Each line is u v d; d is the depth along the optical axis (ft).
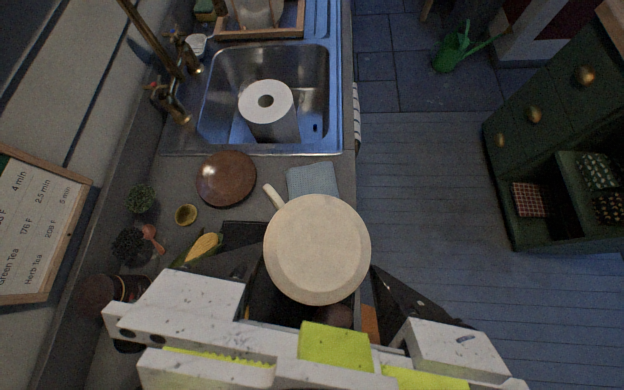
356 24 6.546
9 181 1.084
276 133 1.978
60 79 1.332
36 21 1.208
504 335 3.751
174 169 1.904
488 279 4.050
